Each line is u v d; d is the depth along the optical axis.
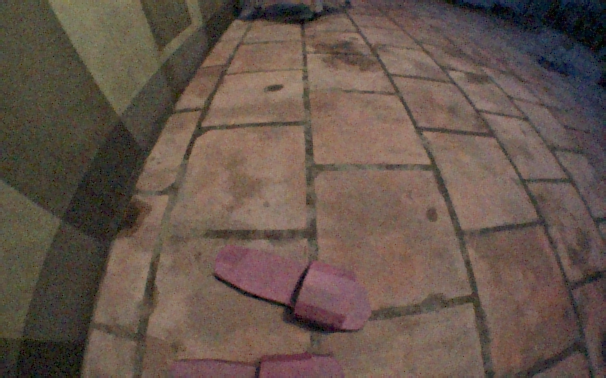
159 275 0.314
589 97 0.800
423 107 0.548
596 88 0.969
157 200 0.393
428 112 0.536
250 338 0.268
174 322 0.275
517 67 0.842
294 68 0.659
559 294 0.256
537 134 0.514
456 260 0.319
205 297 0.299
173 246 0.343
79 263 0.260
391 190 0.399
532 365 0.202
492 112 0.563
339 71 0.647
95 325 0.257
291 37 0.831
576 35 3.247
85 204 0.285
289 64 0.675
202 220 0.371
